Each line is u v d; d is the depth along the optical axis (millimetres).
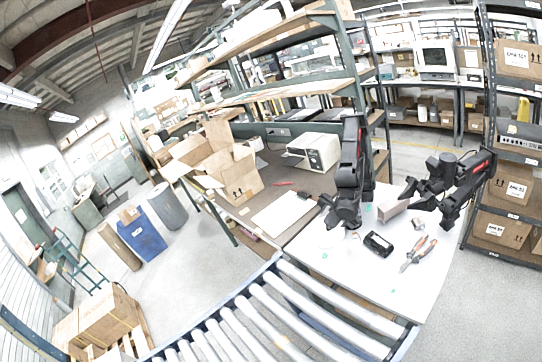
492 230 962
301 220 987
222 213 2347
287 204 1120
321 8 888
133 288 2025
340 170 596
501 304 639
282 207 1113
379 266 639
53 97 3507
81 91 4707
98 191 5024
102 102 5311
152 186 4932
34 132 3033
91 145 5343
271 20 1038
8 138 1756
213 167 1436
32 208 2137
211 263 2114
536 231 659
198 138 2274
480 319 678
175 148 2171
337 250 772
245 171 1230
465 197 547
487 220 984
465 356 548
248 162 1216
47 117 4038
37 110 3216
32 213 2129
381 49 2771
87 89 4836
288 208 1089
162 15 2625
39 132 3351
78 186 4886
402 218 769
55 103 3916
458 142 2292
